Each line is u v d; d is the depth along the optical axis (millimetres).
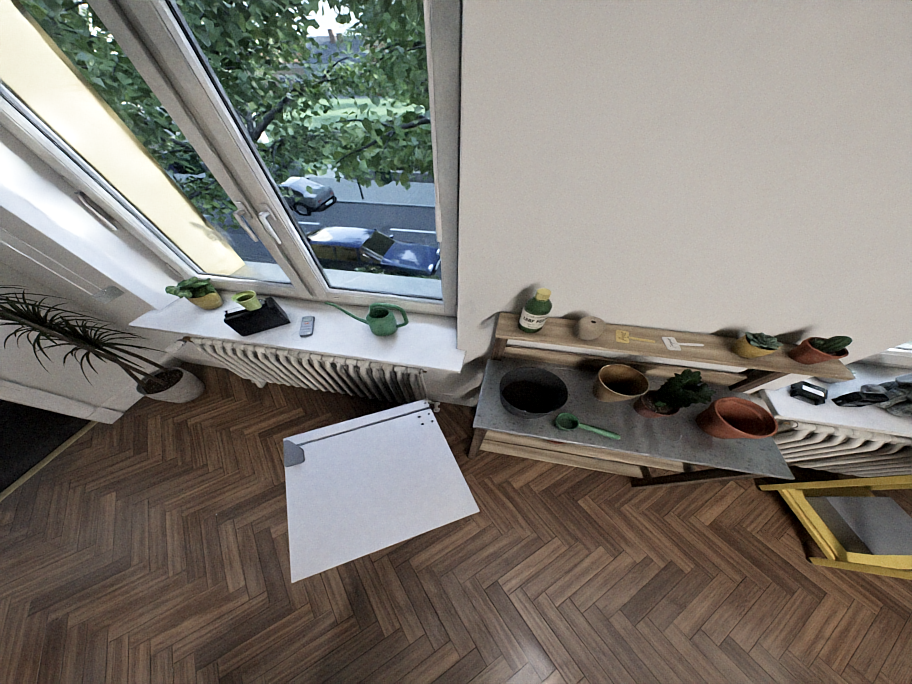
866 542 1169
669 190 552
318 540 746
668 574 1275
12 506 1494
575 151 523
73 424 1824
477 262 799
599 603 1210
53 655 1120
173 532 1406
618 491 1517
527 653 1112
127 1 596
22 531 1414
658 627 1158
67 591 1254
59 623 1183
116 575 1291
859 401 995
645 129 478
